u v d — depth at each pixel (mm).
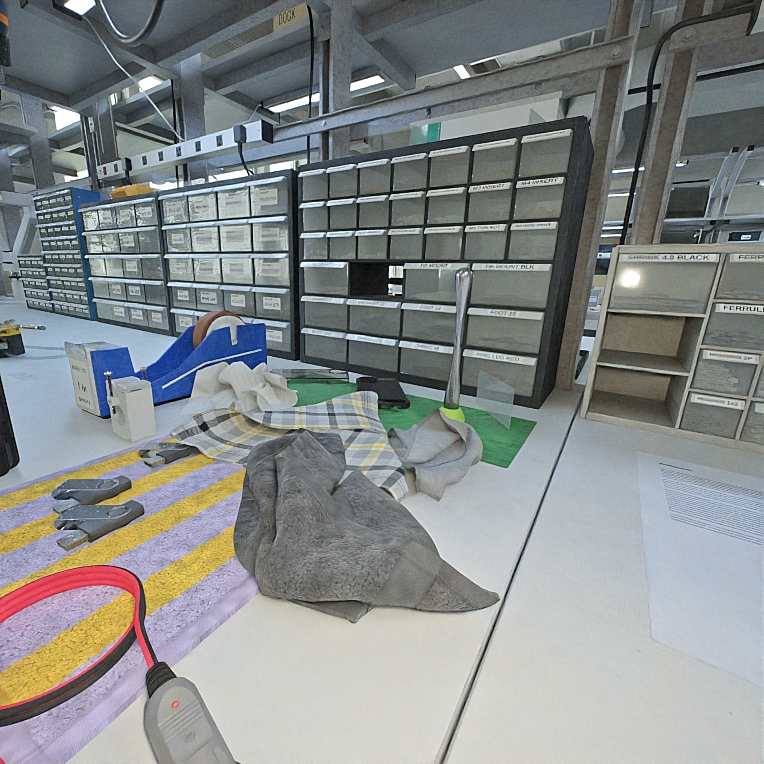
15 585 218
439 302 636
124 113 1480
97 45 1031
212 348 592
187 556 246
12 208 2149
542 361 565
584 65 592
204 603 211
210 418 417
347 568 206
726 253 437
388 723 161
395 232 643
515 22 885
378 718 163
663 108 555
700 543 285
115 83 1166
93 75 1191
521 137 521
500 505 325
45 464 363
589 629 209
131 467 355
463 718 164
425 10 811
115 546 252
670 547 279
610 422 531
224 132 990
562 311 612
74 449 395
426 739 156
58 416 482
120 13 900
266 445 349
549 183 504
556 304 540
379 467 351
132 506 280
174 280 1053
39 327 1139
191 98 1141
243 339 642
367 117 808
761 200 5078
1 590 215
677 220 3237
